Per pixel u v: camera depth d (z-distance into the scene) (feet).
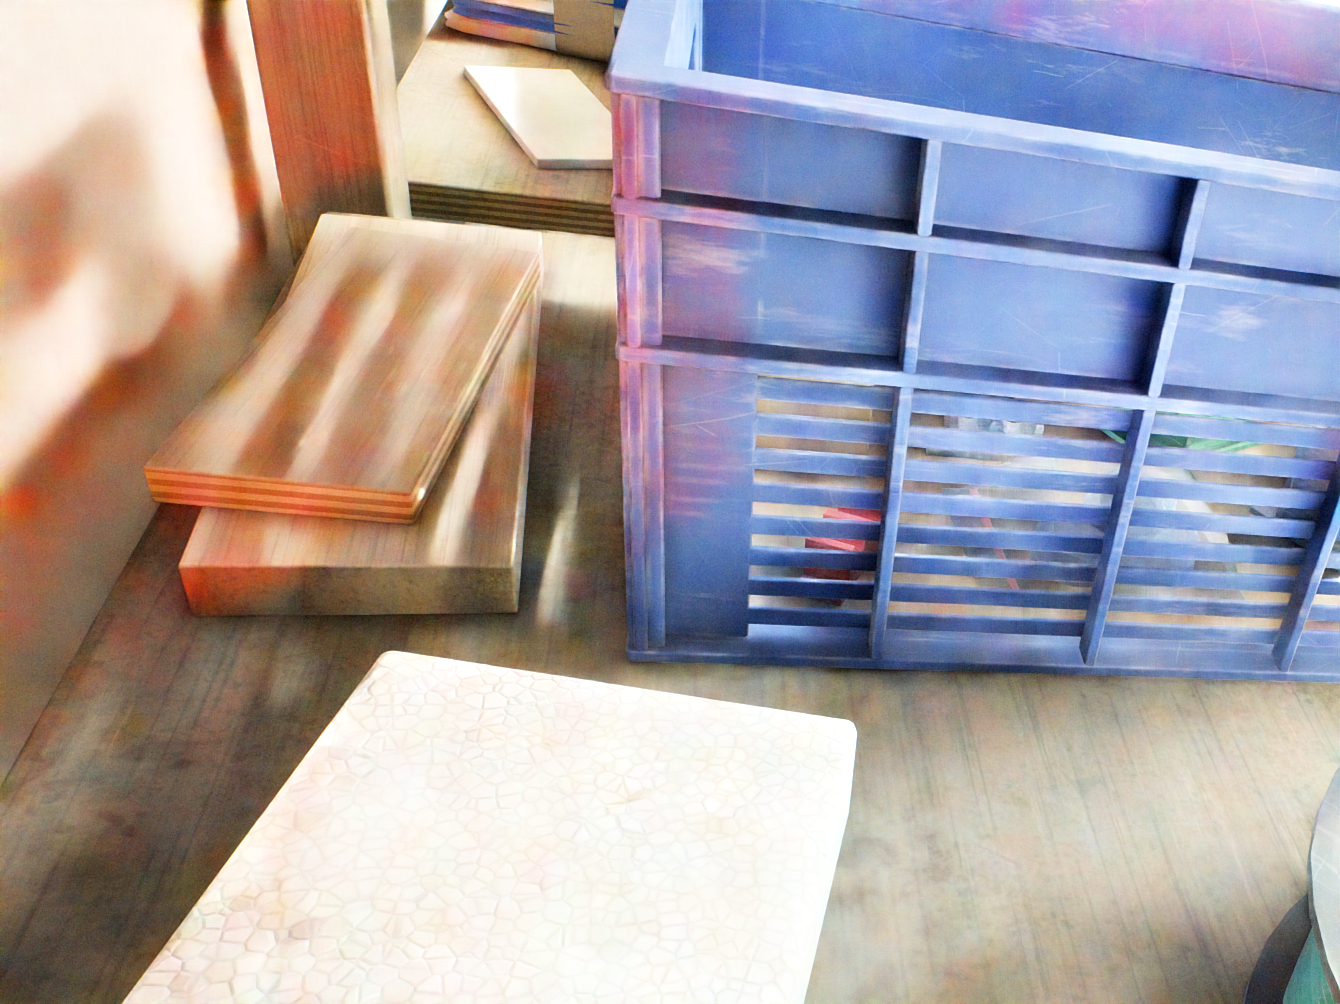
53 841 1.002
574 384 1.693
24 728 1.314
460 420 1.435
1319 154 1.944
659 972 0.889
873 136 1.055
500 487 1.381
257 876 0.881
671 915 0.928
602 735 1.052
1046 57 1.776
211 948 0.833
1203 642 1.507
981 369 1.196
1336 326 1.255
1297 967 1.103
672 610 1.297
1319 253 1.203
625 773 1.025
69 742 1.078
